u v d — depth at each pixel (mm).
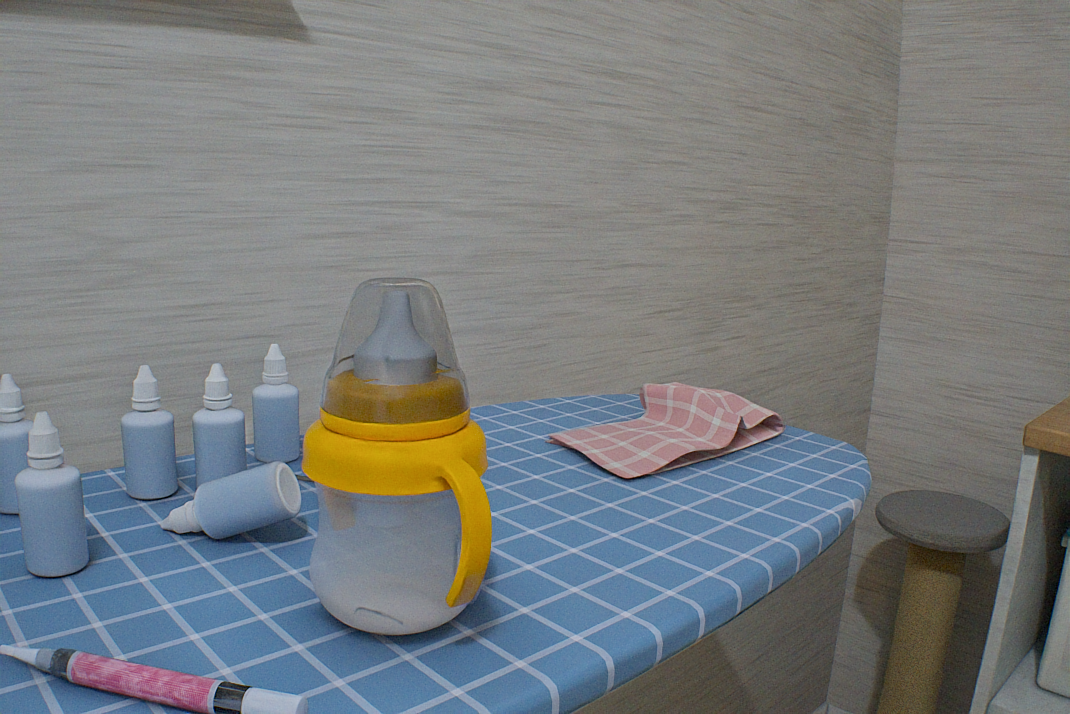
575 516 516
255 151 636
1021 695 903
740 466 621
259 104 631
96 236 563
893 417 1458
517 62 800
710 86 1014
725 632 1257
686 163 1003
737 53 1042
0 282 522
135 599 380
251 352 662
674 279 1022
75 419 572
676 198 1000
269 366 579
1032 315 1262
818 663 1534
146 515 481
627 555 462
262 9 618
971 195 1315
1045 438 815
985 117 1282
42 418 388
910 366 1426
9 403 458
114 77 552
